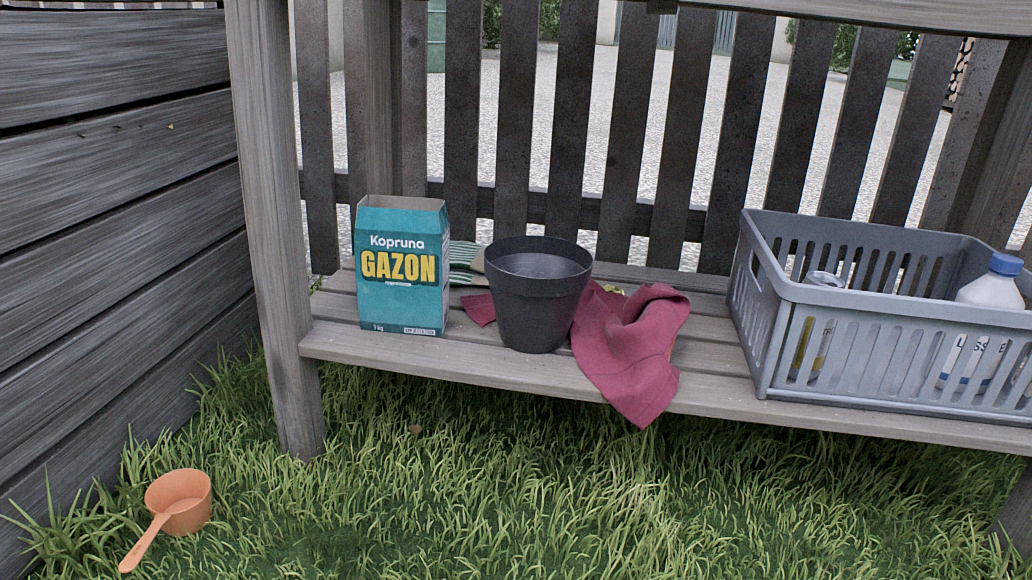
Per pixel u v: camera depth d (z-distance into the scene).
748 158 1.144
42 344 0.681
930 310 0.653
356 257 0.818
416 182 1.297
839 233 0.920
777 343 0.712
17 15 0.600
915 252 0.908
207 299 1.010
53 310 0.692
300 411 0.865
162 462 0.847
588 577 0.751
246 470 0.875
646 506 0.876
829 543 0.801
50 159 0.663
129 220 0.804
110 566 0.712
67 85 0.671
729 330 0.917
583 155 1.206
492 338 0.865
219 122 0.979
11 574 0.669
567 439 1.021
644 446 0.933
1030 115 0.861
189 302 0.961
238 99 0.683
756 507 0.864
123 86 0.757
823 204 1.150
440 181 1.313
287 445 0.901
